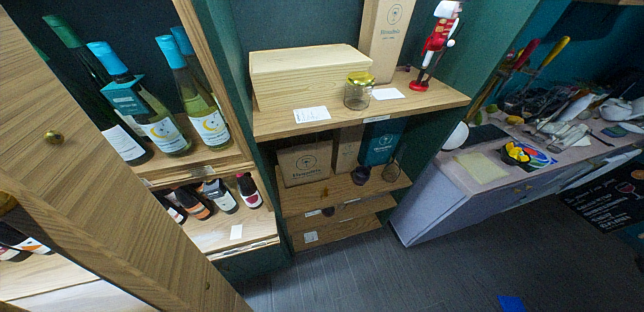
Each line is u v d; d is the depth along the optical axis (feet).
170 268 0.615
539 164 2.715
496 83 2.718
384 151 3.158
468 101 1.926
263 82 1.591
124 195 0.501
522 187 2.953
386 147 3.083
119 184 0.492
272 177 2.488
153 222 0.584
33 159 0.325
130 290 0.521
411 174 3.135
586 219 4.934
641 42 3.776
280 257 3.381
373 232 4.902
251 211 2.743
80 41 1.272
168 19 1.635
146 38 1.687
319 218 3.561
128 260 0.471
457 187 2.632
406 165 3.220
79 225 0.377
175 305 0.629
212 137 1.610
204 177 1.718
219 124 1.587
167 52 1.154
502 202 3.451
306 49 2.029
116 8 1.495
